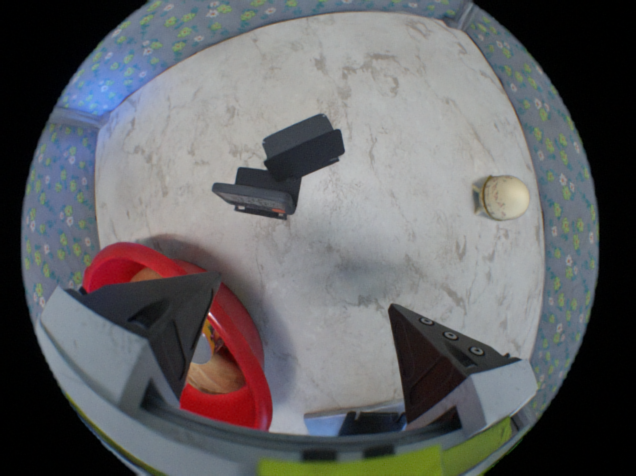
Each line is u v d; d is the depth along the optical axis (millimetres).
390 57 307
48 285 201
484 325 335
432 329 85
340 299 355
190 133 354
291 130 325
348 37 309
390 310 112
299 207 348
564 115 100
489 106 294
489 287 328
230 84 339
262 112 339
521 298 321
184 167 360
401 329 98
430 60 298
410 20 286
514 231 313
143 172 370
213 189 281
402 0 237
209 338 268
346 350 363
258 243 359
